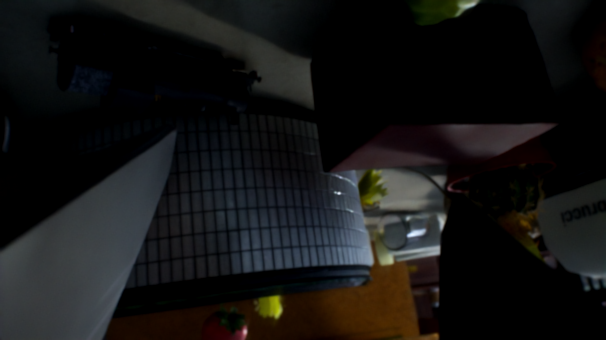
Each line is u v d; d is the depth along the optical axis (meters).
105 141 0.213
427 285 2.438
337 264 0.228
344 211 0.247
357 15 0.160
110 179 0.077
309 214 0.225
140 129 0.212
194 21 0.167
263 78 0.214
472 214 0.104
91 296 0.082
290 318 0.920
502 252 0.089
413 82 0.155
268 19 0.172
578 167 0.285
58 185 0.068
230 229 0.203
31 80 0.189
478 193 0.236
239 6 0.162
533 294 0.077
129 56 0.162
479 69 0.167
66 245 0.067
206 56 0.190
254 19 0.170
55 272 0.066
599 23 0.191
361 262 0.249
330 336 0.918
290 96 0.236
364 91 0.158
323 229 0.228
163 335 0.885
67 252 0.068
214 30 0.174
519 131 0.172
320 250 0.222
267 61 0.200
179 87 0.171
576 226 0.289
